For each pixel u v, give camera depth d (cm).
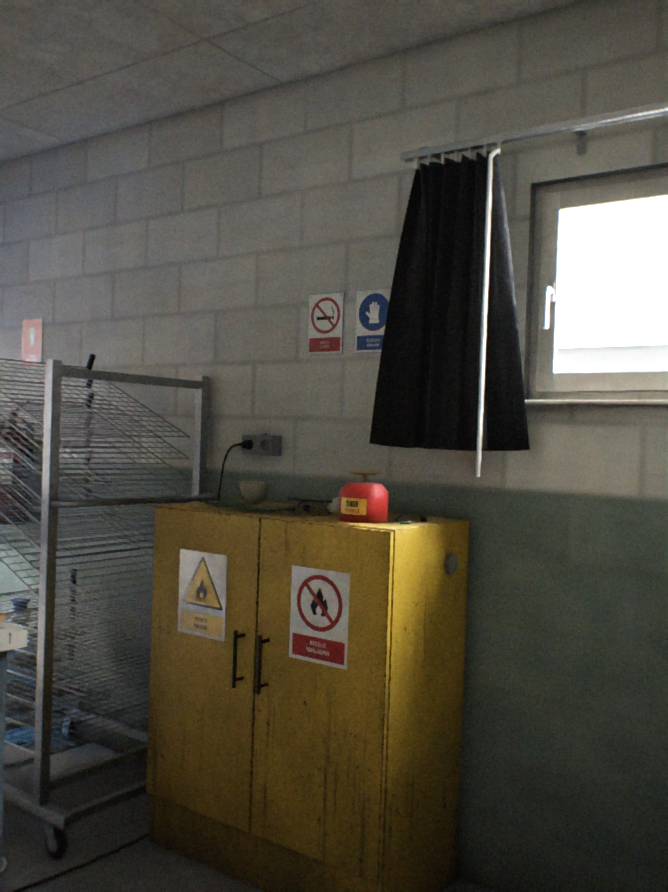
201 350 328.6
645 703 229.8
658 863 227.4
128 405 353.0
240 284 317.1
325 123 294.6
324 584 235.5
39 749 269.0
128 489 330.1
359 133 286.3
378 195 281.6
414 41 269.4
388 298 278.5
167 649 271.7
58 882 251.4
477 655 259.0
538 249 252.6
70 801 306.2
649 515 229.6
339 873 234.1
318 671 236.5
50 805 269.6
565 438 243.5
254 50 279.5
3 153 393.8
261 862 250.6
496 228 241.6
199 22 261.7
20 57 290.9
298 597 240.8
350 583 230.5
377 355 281.2
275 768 245.2
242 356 316.2
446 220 250.5
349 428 287.6
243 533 253.2
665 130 228.1
